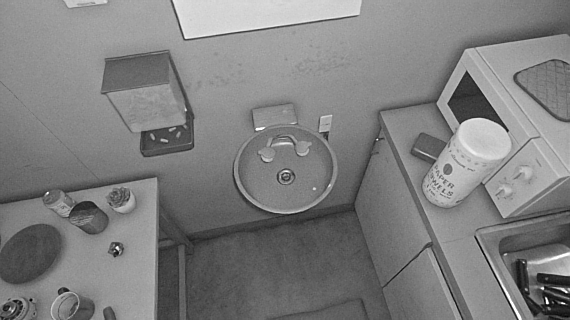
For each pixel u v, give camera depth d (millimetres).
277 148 1075
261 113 1070
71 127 998
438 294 1063
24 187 1196
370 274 1777
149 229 1160
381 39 947
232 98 1027
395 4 860
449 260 917
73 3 679
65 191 1265
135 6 735
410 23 920
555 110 849
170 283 1771
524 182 863
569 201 942
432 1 874
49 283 1067
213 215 1686
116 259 1105
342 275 1777
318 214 1932
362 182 1654
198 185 1416
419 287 1197
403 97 1187
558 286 1034
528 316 836
